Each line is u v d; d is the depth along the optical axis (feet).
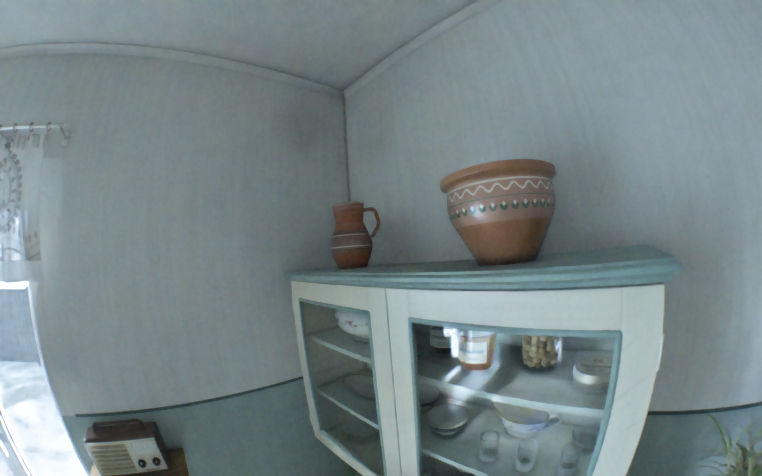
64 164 1.436
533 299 1.132
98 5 1.027
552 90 1.856
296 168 3.426
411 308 1.698
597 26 1.419
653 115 1.248
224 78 2.767
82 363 1.377
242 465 2.281
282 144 3.309
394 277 1.724
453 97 2.621
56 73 1.172
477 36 2.327
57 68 1.165
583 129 1.706
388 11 2.379
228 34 2.289
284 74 3.300
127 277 1.919
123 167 1.947
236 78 2.882
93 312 1.593
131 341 1.834
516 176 1.333
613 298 0.854
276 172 3.226
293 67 3.201
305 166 3.521
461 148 2.590
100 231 1.750
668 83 1.090
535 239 1.411
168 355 2.084
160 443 1.519
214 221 2.650
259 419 2.605
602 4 1.314
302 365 2.958
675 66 1.001
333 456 3.148
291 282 3.049
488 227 1.434
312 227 3.506
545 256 1.681
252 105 3.038
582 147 1.730
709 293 0.955
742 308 0.700
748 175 0.673
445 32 2.618
